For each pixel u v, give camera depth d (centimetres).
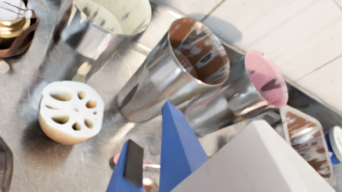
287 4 48.9
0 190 23.2
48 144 37.8
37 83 40.5
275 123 61.2
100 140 42.7
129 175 14.0
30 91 39.4
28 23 39.5
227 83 46.0
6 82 37.8
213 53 42.2
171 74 35.8
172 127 12.4
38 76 41.0
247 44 57.9
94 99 36.2
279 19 51.9
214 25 53.9
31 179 34.6
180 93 37.8
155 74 37.8
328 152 64.0
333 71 63.9
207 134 55.7
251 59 49.0
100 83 47.1
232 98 45.3
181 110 55.6
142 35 54.6
